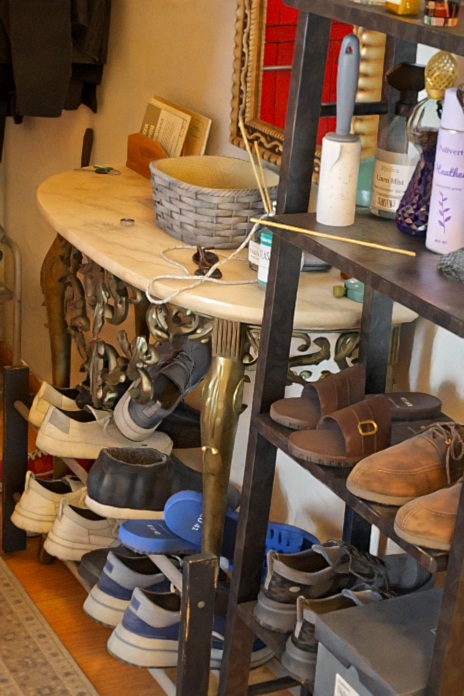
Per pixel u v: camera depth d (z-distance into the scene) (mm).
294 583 1898
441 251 1668
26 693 2343
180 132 2507
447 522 1549
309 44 1736
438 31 1434
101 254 2134
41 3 2689
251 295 1992
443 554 1551
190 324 2060
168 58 2657
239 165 2326
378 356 1951
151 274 2052
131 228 2267
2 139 3108
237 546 1968
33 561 2758
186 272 2064
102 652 2478
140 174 2596
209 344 2634
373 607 1750
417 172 1722
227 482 2084
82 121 3062
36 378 3480
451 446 1681
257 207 2173
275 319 1851
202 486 2306
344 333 2024
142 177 2582
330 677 1718
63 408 2535
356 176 1746
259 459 1916
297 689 2271
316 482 2339
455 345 1960
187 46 2582
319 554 1972
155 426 2464
